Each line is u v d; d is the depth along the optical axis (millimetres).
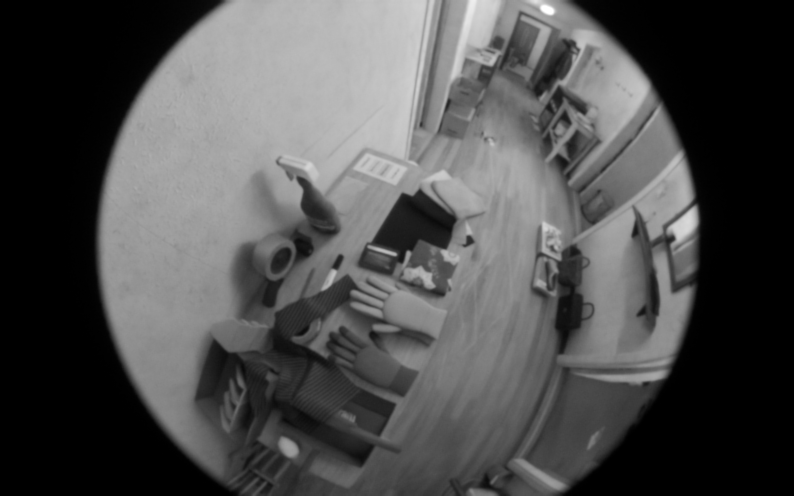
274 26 159
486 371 1083
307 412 323
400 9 358
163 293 196
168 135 128
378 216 614
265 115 288
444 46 1090
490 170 1803
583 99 1505
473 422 928
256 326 375
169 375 187
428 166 1742
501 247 1458
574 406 900
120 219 84
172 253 209
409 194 656
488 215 1571
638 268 671
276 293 460
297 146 423
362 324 484
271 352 414
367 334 474
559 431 809
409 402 989
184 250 236
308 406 329
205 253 290
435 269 536
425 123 1896
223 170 265
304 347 417
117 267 84
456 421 935
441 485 680
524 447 791
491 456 788
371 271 543
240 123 248
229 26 91
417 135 1930
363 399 400
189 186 208
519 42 4154
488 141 1947
